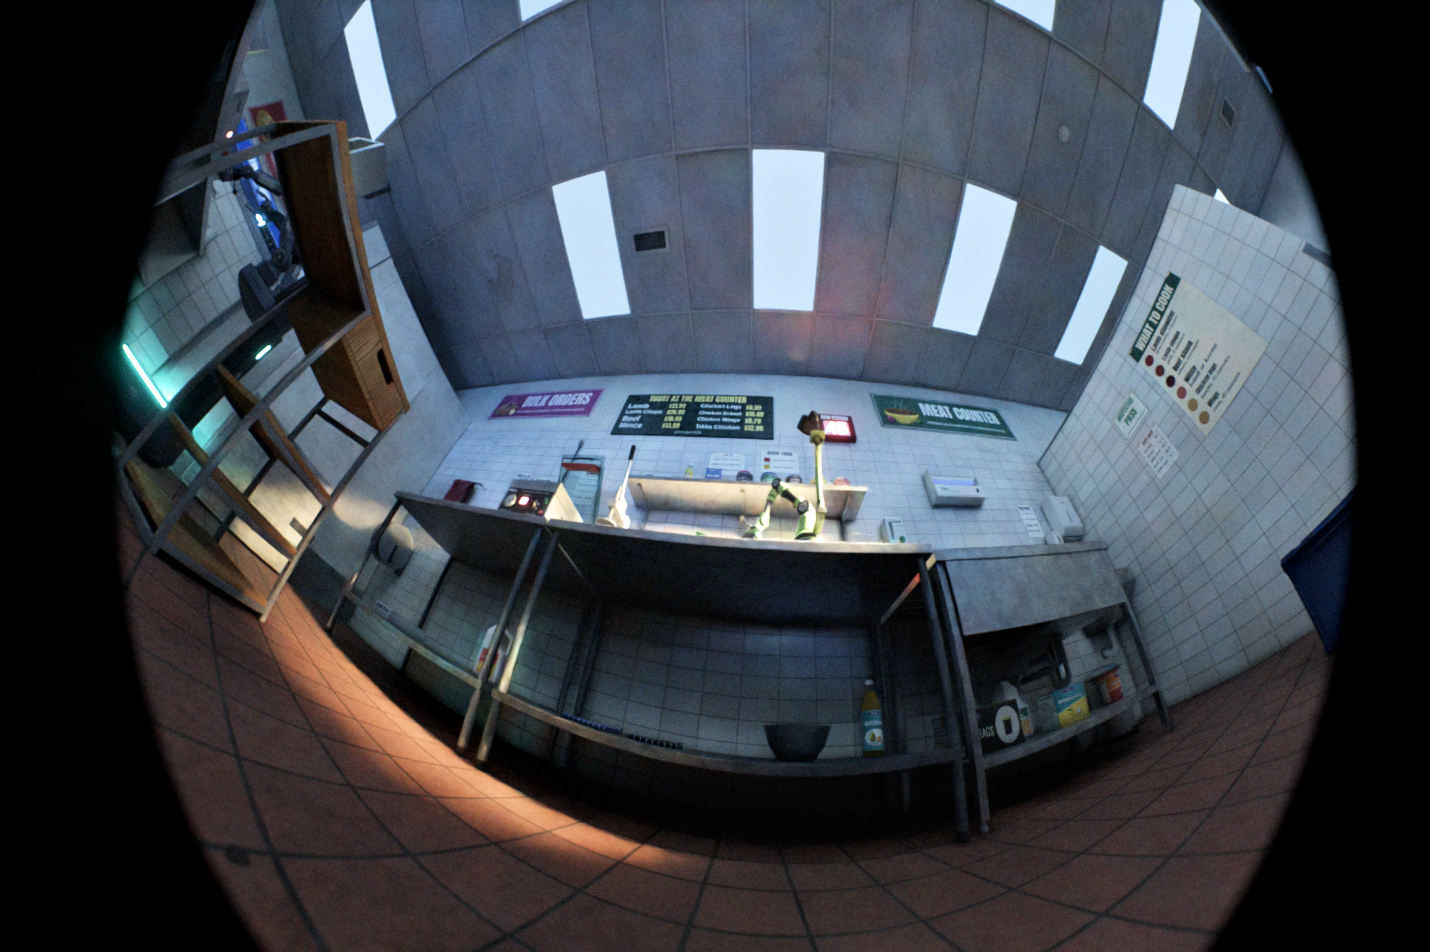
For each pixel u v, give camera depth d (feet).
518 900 0.683
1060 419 8.588
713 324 9.193
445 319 9.108
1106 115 2.687
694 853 1.890
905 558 3.515
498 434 9.020
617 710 4.323
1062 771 2.345
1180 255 1.967
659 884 1.267
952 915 0.738
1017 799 2.122
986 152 4.733
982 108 4.095
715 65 4.648
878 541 6.123
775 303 8.540
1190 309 2.013
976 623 2.903
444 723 2.837
